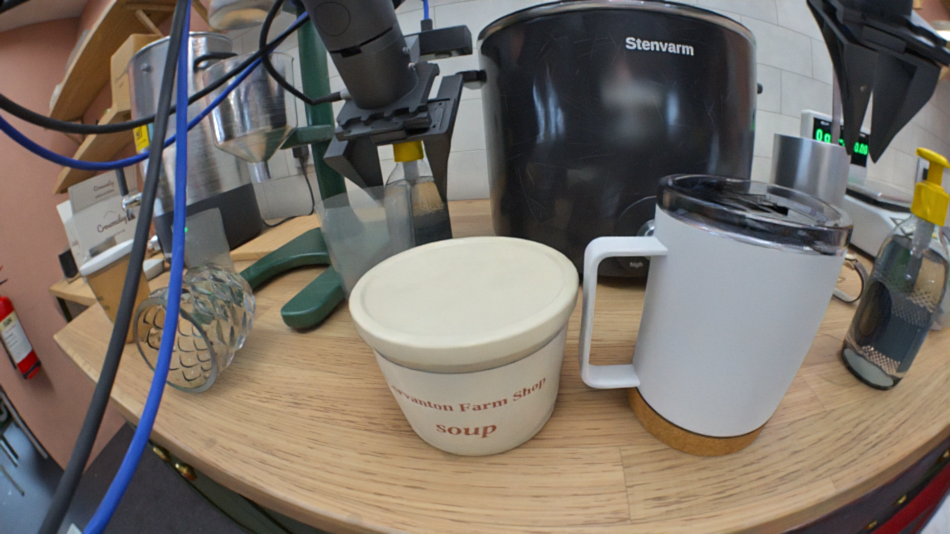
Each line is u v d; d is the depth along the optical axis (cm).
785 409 13.4
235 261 43.9
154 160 7.1
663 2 16.2
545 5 19.1
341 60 18.0
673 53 18.0
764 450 11.6
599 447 14.1
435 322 11.6
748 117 21.1
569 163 24.1
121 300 5.9
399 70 20.3
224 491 31.3
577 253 27.2
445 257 17.1
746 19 39.2
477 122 57.0
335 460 13.9
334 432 15.5
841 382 13.5
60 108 37.1
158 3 35.0
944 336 11.6
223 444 13.7
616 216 24.5
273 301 30.2
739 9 38.5
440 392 11.6
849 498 8.4
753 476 10.6
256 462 13.0
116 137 50.1
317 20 15.0
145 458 79.5
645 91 19.7
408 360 10.6
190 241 42.4
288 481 12.3
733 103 19.7
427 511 11.6
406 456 14.3
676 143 21.1
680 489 11.2
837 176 22.1
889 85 7.6
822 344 17.1
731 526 8.8
